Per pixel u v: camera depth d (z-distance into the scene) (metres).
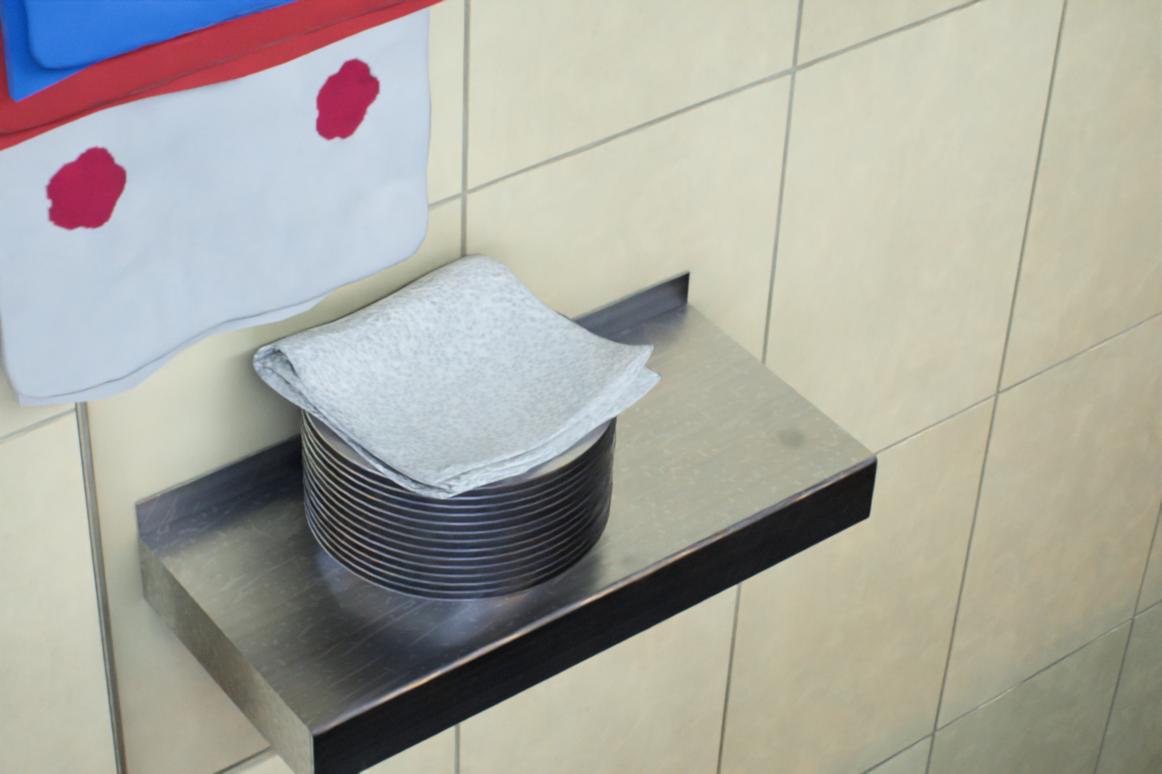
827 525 1.233
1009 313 1.519
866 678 1.648
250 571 1.148
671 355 1.284
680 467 1.217
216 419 1.155
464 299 1.160
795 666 1.584
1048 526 1.690
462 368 1.146
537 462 1.084
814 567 1.536
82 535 1.085
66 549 1.083
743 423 1.244
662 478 1.210
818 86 1.293
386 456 1.076
